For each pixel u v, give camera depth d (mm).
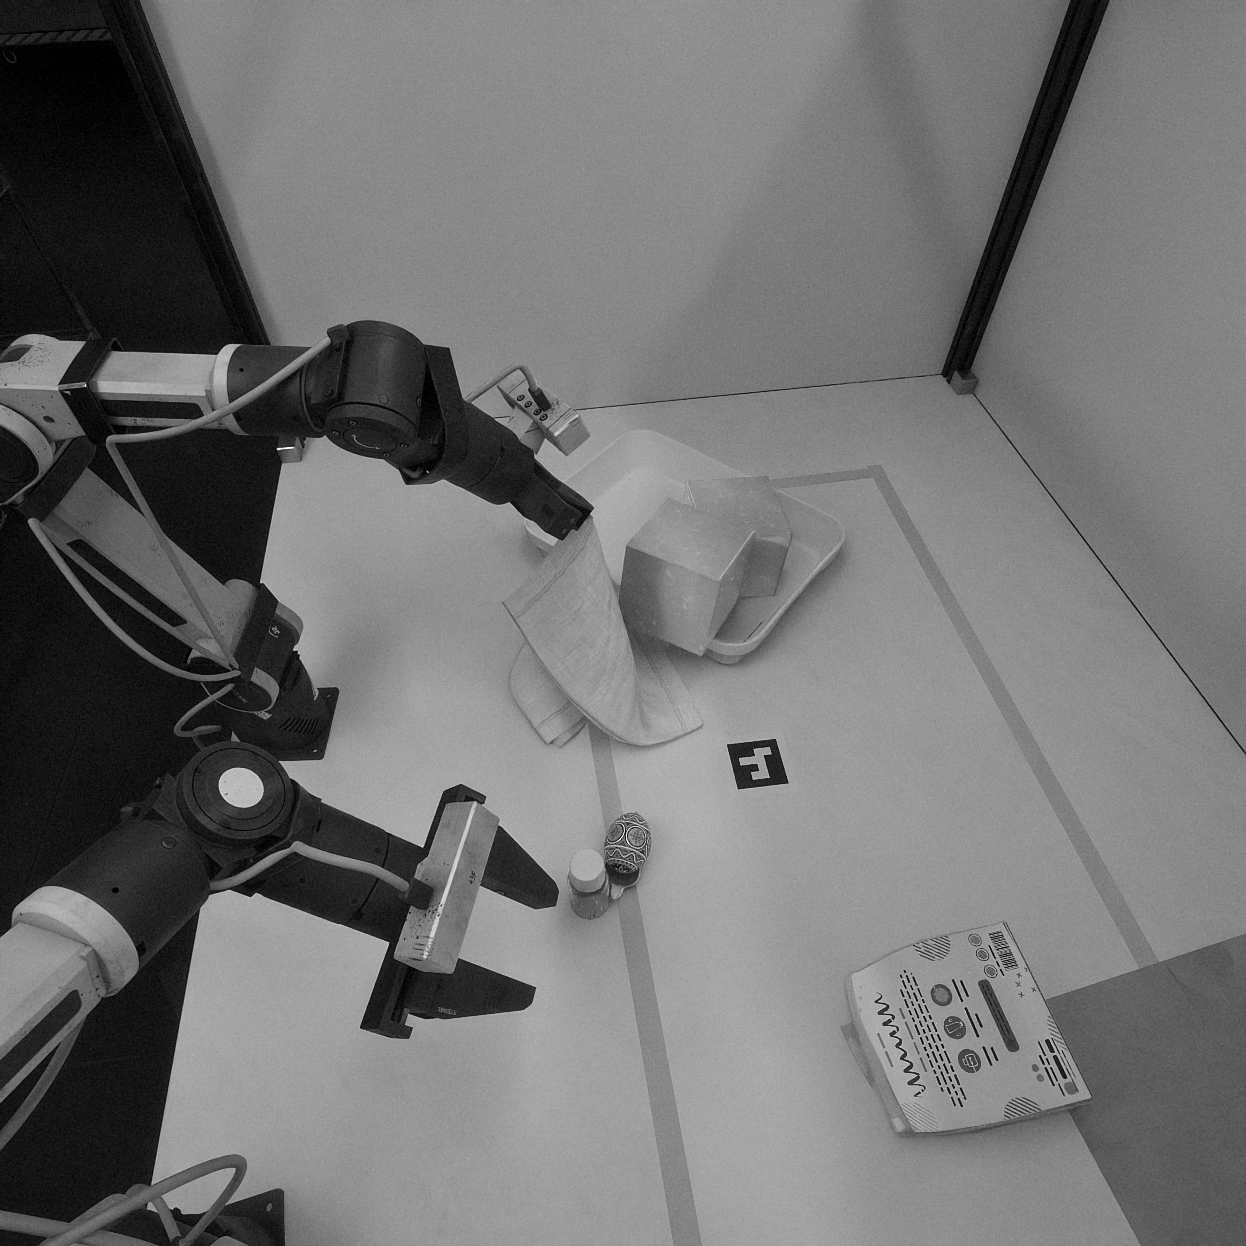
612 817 777
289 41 807
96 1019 1383
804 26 868
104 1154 1256
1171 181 821
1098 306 946
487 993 480
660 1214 576
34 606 2003
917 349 1221
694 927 709
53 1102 1302
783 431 1171
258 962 691
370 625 936
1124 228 891
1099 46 892
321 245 965
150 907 355
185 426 485
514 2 812
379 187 926
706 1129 610
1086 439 996
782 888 731
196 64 809
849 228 1055
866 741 831
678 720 846
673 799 789
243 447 2413
